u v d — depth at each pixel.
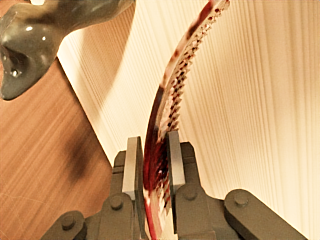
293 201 0.267
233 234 0.102
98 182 0.429
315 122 0.211
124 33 0.247
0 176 0.301
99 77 0.294
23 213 0.324
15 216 0.316
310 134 0.218
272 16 0.183
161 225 0.141
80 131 0.398
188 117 0.268
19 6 0.147
